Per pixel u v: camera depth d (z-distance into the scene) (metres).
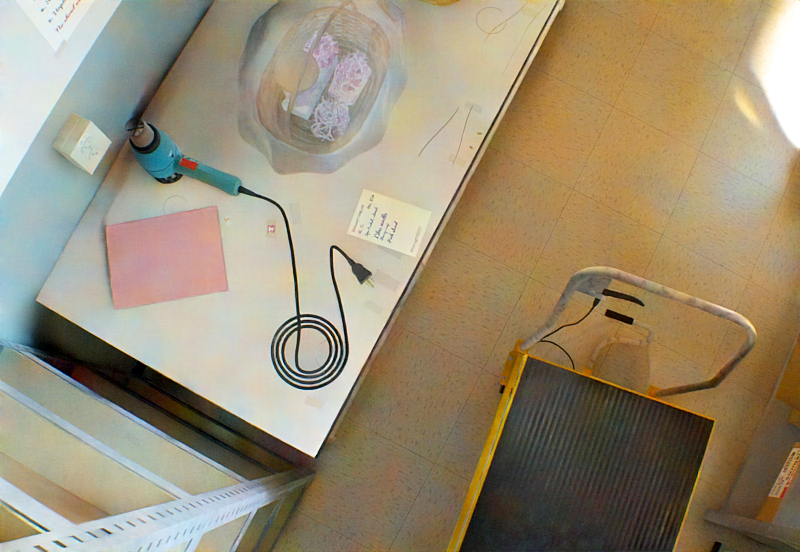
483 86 1.770
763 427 2.388
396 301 1.689
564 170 2.673
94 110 1.568
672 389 2.209
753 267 2.616
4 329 1.624
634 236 2.634
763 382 2.551
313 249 1.708
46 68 1.348
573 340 2.577
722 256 2.623
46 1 1.252
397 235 1.712
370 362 2.458
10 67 1.252
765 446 2.378
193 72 1.778
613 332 2.581
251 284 1.695
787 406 2.399
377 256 1.705
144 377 2.523
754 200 2.656
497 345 2.574
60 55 1.369
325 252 1.707
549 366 1.929
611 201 2.655
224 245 1.710
